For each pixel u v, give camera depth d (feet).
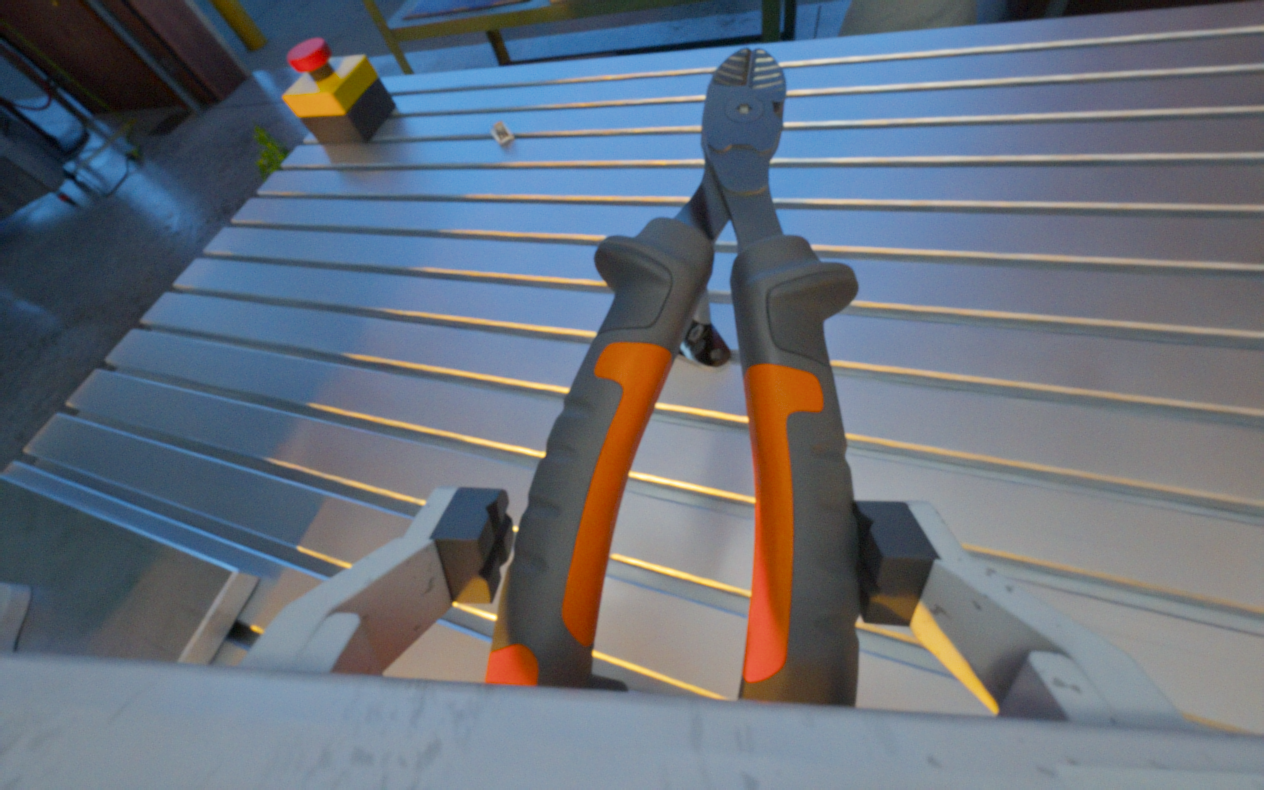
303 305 1.354
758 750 0.167
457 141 1.612
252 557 0.946
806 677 0.273
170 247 6.629
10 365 6.023
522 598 0.298
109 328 5.949
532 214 1.293
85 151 9.227
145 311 5.962
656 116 1.395
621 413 0.332
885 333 0.888
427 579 0.301
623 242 0.373
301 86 1.631
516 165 1.441
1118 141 0.989
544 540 0.307
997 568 0.703
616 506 0.330
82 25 8.299
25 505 1.076
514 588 0.303
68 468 1.252
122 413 1.254
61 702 0.188
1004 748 0.167
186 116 8.962
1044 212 0.966
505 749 0.169
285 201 1.622
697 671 0.687
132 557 0.937
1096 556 0.652
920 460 0.801
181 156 8.104
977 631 0.259
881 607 0.296
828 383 0.340
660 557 0.776
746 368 0.362
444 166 1.529
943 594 0.273
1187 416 0.740
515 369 1.038
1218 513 0.678
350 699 0.188
